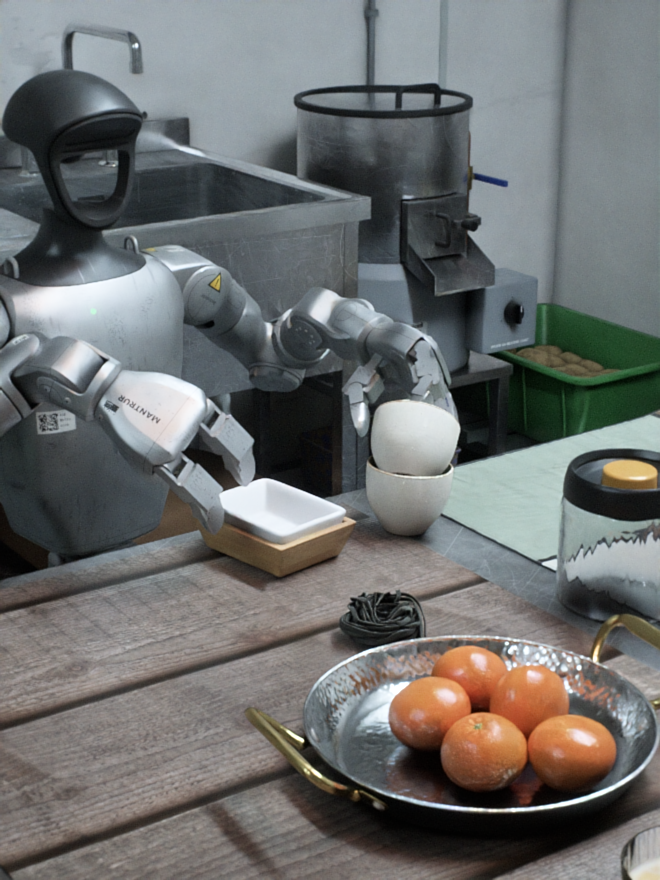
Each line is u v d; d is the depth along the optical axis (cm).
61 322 165.8
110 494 174.5
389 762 124.2
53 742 127.1
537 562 159.2
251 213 302.9
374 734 128.0
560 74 427.6
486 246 429.5
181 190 351.2
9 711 131.6
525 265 439.0
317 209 310.3
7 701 133.1
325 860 112.8
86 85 162.7
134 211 346.1
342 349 180.5
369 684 132.9
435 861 112.7
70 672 137.7
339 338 179.1
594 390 379.8
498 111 419.4
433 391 168.5
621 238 422.2
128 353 170.3
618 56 411.3
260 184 338.0
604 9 412.2
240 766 124.0
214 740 127.5
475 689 126.8
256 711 120.6
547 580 155.6
